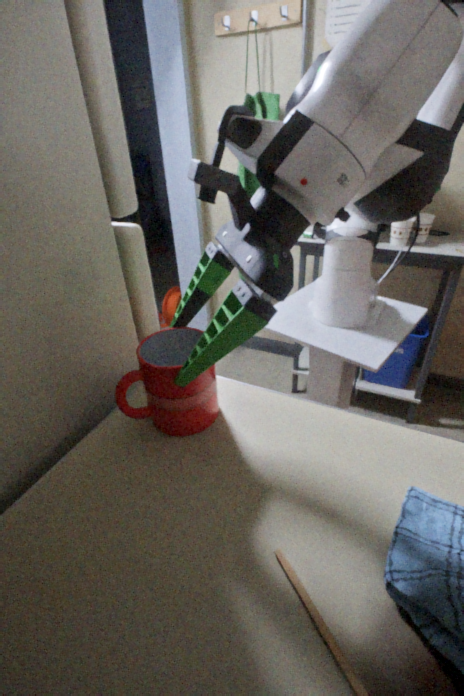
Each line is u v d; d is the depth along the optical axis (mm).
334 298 823
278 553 268
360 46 244
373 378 1601
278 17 1272
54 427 383
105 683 209
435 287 1534
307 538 280
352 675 205
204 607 242
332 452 352
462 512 280
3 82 266
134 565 268
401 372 1519
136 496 319
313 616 232
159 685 208
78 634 231
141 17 3368
